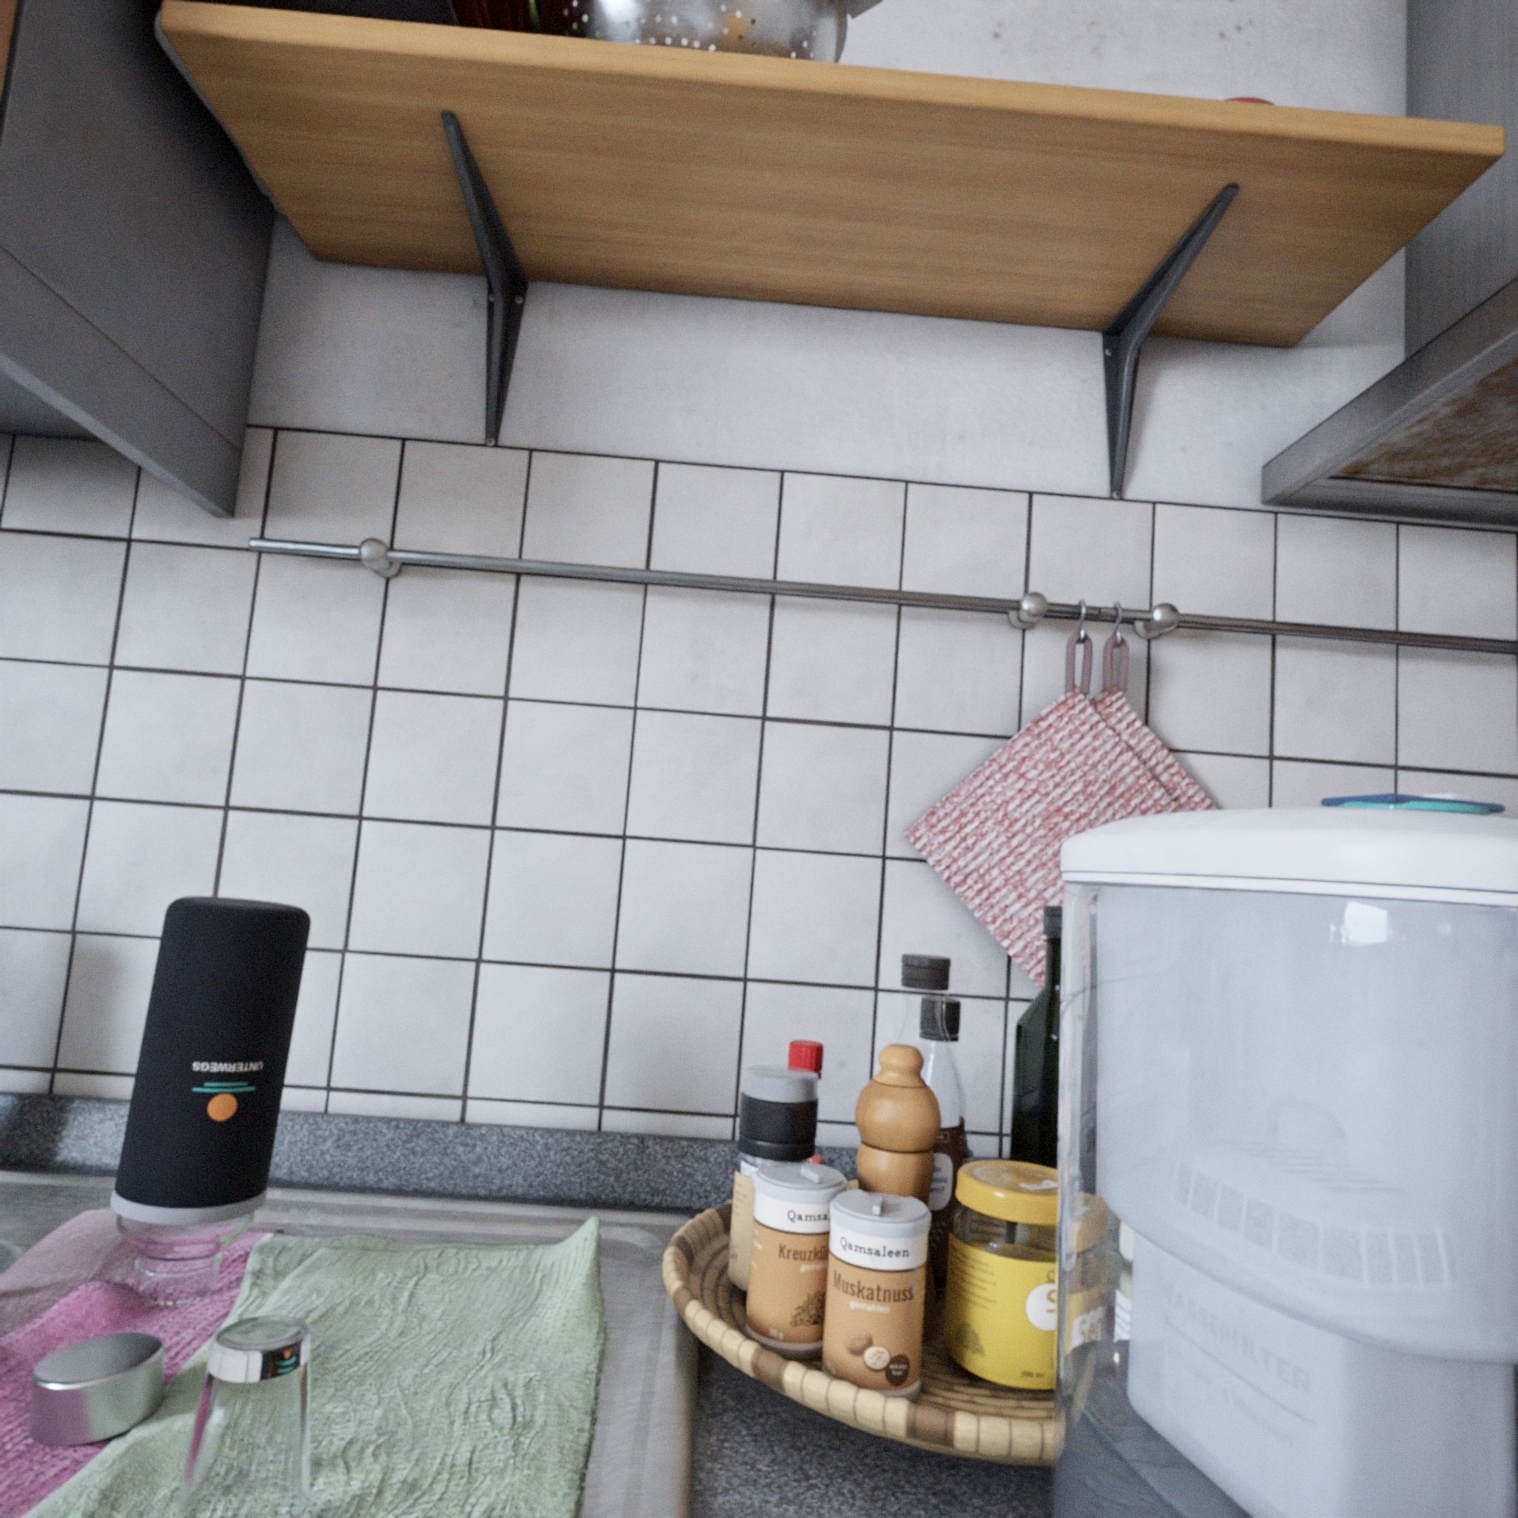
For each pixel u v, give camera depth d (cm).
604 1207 76.8
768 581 82.0
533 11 79.6
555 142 70.7
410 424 86.7
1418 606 87.5
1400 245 75.0
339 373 86.9
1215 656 86.4
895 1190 57.1
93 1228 63.3
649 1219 73.5
